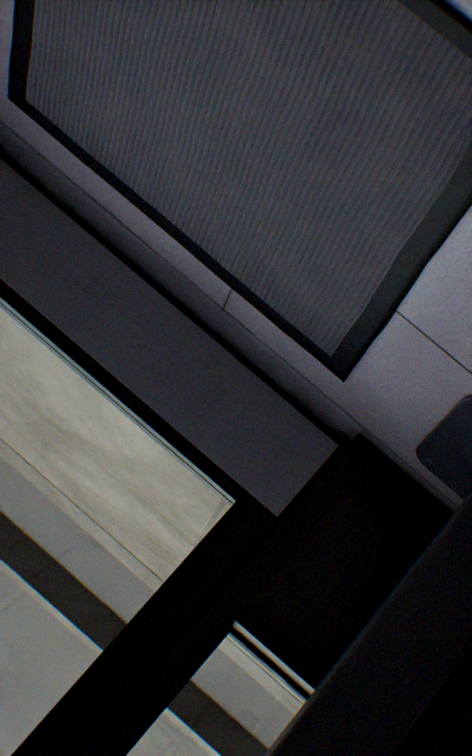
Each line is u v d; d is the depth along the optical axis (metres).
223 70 2.032
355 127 1.917
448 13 1.639
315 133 1.990
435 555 2.251
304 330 2.433
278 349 2.566
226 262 2.446
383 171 1.946
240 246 2.372
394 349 2.286
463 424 2.286
